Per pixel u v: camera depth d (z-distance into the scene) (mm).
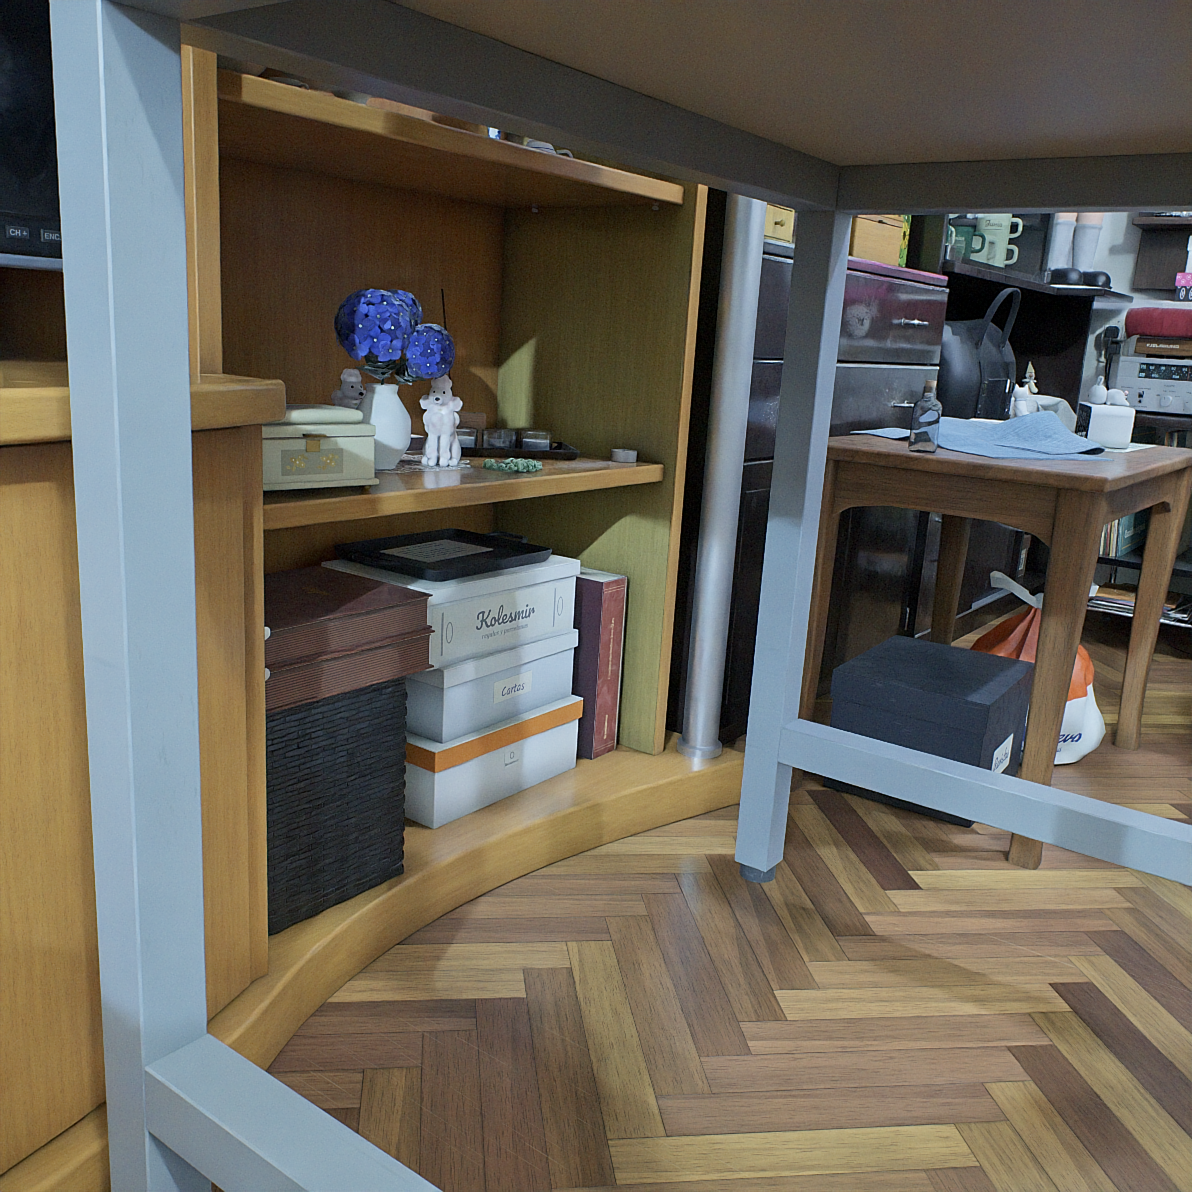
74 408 641
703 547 1641
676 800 1633
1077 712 1928
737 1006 1203
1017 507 1515
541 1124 1006
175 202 621
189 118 911
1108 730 2179
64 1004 834
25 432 698
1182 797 1862
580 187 1394
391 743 1230
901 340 2112
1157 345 2609
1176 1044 1183
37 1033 816
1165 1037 1194
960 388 2389
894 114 967
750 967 1279
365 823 1218
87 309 617
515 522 1797
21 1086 811
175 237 625
